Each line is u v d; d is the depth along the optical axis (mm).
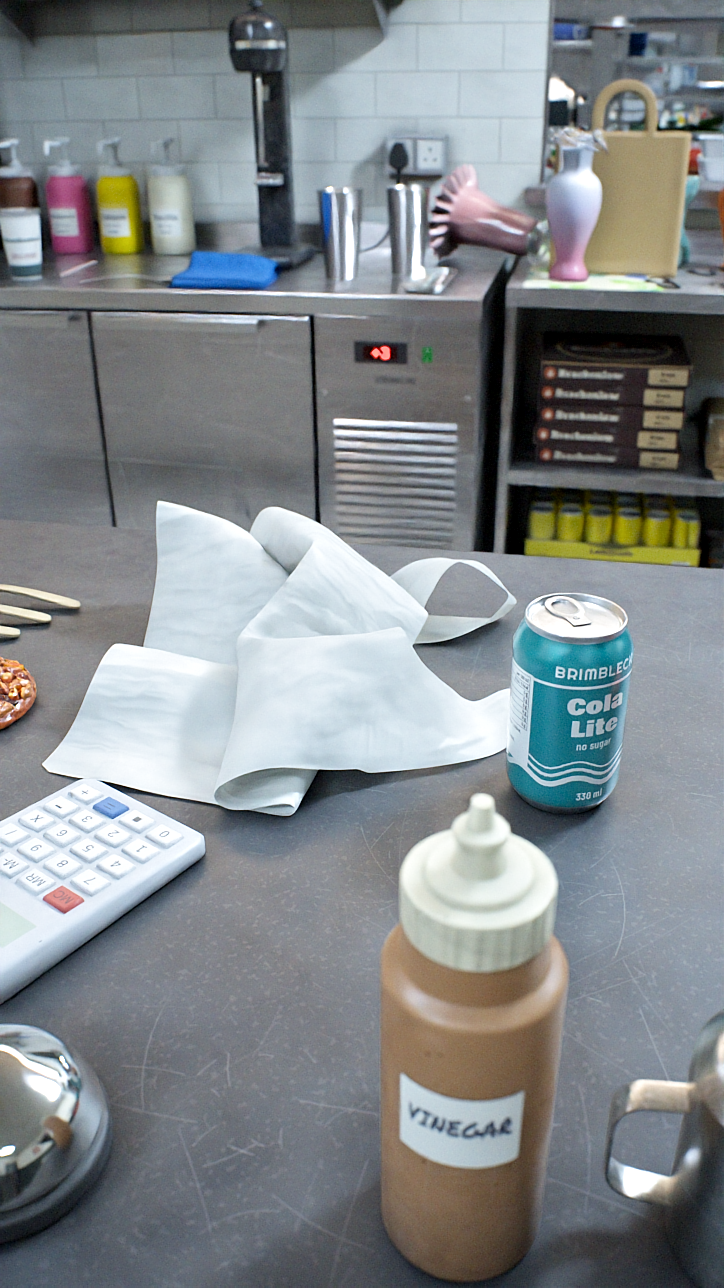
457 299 2064
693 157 2823
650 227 2220
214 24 2523
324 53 2507
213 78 2579
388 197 2242
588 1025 476
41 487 2440
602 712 576
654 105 2115
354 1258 381
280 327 2163
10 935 502
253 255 2282
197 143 2657
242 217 2719
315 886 561
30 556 953
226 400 2257
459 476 2239
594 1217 394
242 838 597
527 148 2516
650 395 2299
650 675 754
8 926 508
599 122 2149
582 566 923
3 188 2608
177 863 563
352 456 2263
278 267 2313
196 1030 475
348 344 2158
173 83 2602
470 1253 362
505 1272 375
